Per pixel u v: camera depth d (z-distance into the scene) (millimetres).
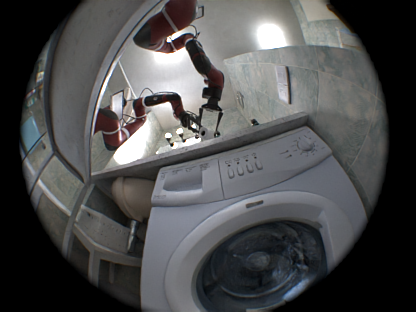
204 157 387
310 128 313
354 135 104
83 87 143
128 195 443
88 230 225
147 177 477
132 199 439
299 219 138
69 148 248
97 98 166
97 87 141
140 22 99
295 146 271
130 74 1508
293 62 271
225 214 200
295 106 377
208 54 1428
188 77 1633
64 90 127
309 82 240
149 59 1409
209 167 338
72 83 127
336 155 185
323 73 161
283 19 881
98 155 1182
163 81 1645
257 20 1014
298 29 919
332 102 168
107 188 604
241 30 1167
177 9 217
